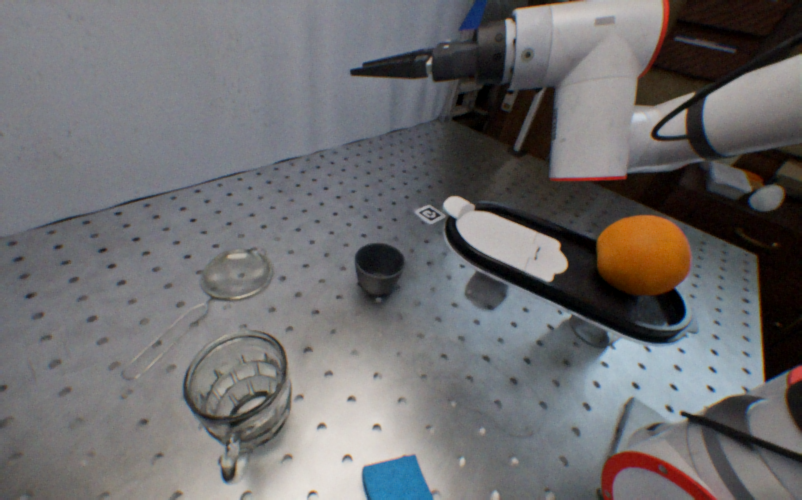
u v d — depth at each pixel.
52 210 0.591
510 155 1.170
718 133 0.312
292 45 0.746
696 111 0.322
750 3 1.124
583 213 0.925
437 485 0.379
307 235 0.677
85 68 0.525
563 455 0.424
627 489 0.267
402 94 1.113
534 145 1.885
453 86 1.273
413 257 0.674
